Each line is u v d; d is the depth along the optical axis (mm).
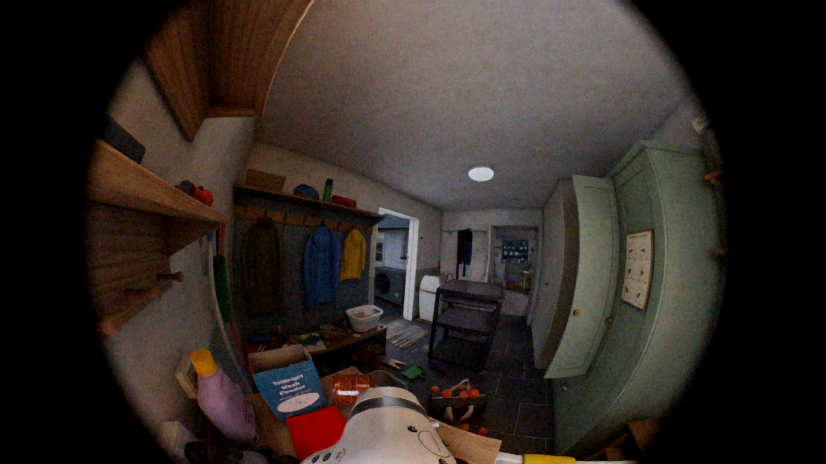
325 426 173
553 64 184
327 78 480
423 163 1495
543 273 1965
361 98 674
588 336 374
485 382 1045
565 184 1089
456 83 528
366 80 540
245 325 751
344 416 238
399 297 3397
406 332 2295
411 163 1515
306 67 367
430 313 2665
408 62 431
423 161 1454
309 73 412
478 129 868
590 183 475
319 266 1351
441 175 1737
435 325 1476
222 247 426
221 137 242
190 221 119
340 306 1617
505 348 1604
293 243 1236
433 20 192
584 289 472
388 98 686
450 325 1394
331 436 143
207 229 161
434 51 354
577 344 410
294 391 205
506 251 6771
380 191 2127
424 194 2508
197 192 86
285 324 1084
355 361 1323
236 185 636
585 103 248
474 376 1181
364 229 1888
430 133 1008
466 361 1292
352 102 699
